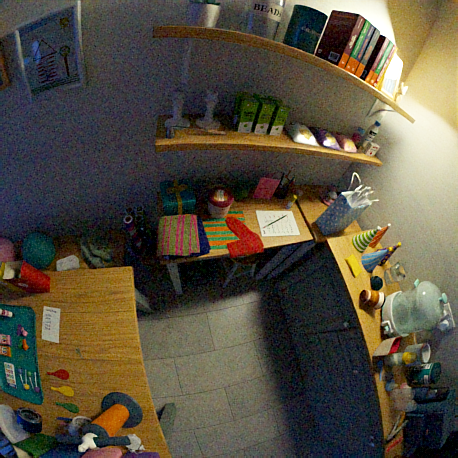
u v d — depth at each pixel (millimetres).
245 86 566
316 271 941
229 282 1464
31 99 309
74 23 195
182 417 811
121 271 647
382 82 430
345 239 858
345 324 682
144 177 823
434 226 566
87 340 470
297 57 332
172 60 431
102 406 338
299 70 526
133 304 591
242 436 768
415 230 679
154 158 750
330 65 349
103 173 724
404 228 748
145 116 576
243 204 945
